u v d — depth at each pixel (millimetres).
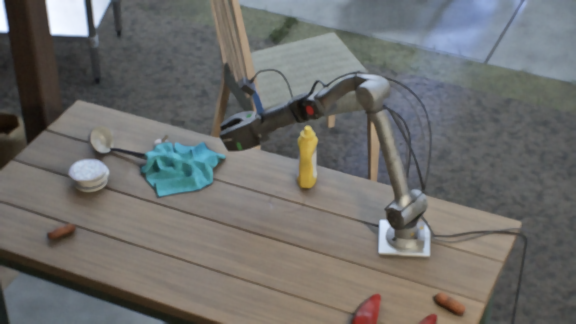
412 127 4887
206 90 5107
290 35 5503
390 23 5604
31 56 3766
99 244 3109
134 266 3039
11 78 5176
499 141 4809
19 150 4295
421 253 3072
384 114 2944
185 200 3268
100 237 3133
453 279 3008
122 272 3019
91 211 3224
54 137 3513
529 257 4215
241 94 4282
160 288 2971
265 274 3018
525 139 4822
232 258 3069
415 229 3082
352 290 2971
